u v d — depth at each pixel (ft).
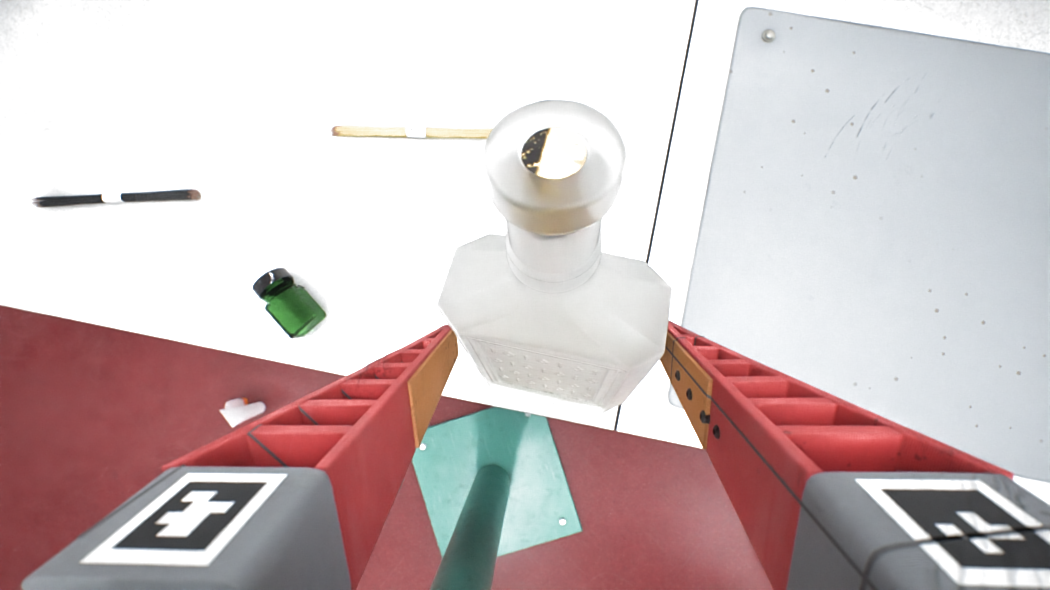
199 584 0.179
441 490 4.547
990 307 1.554
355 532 0.278
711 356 0.431
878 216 1.577
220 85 1.699
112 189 1.711
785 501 0.249
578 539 4.519
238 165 1.690
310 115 1.682
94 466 4.757
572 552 4.519
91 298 1.706
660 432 1.602
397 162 1.664
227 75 1.699
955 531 0.186
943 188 1.569
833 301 1.578
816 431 0.269
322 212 1.672
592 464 4.527
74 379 4.785
